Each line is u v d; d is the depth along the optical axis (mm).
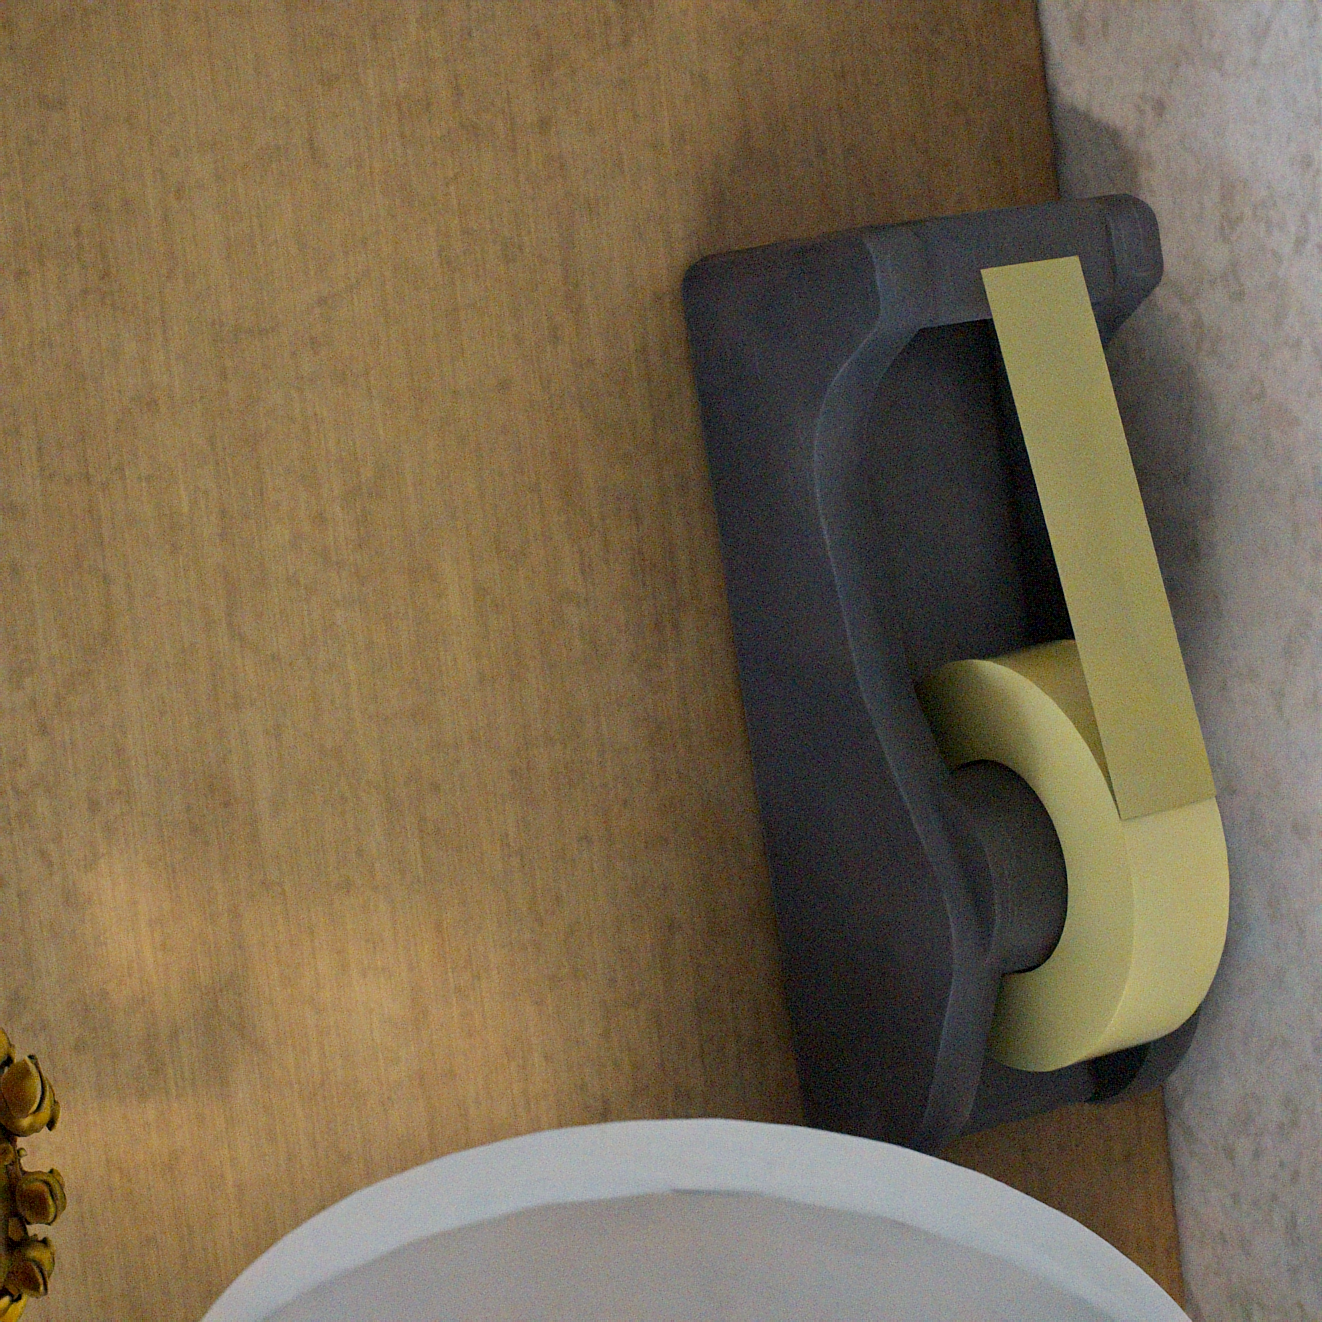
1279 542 625
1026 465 619
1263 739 635
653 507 612
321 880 580
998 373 621
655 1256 190
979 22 647
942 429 615
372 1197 248
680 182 615
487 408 596
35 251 556
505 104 598
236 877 572
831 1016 611
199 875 569
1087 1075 629
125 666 563
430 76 591
